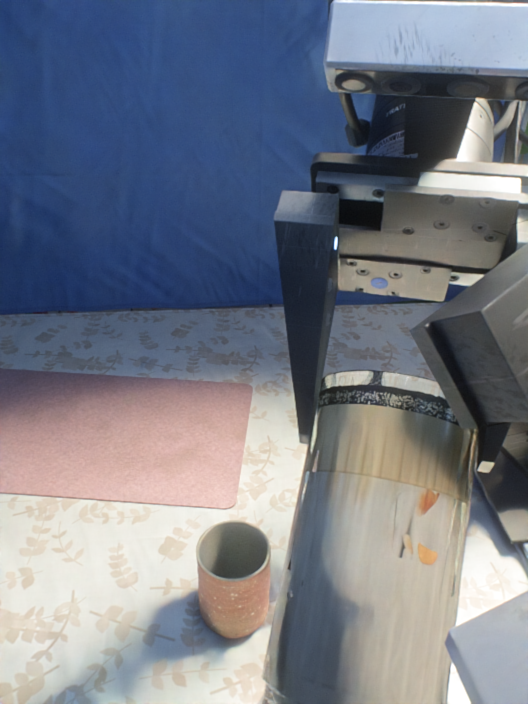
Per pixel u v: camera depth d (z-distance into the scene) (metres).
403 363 0.995
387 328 1.082
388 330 1.077
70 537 0.697
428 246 0.283
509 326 0.118
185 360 0.989
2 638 0.597
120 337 1.040
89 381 0.933
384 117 0.302
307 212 0.260
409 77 0.231
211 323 1.083
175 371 0.963
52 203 0.996
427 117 0.258
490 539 0.707
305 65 0.917
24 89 0.899
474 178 0.255
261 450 0.821
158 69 0.899
